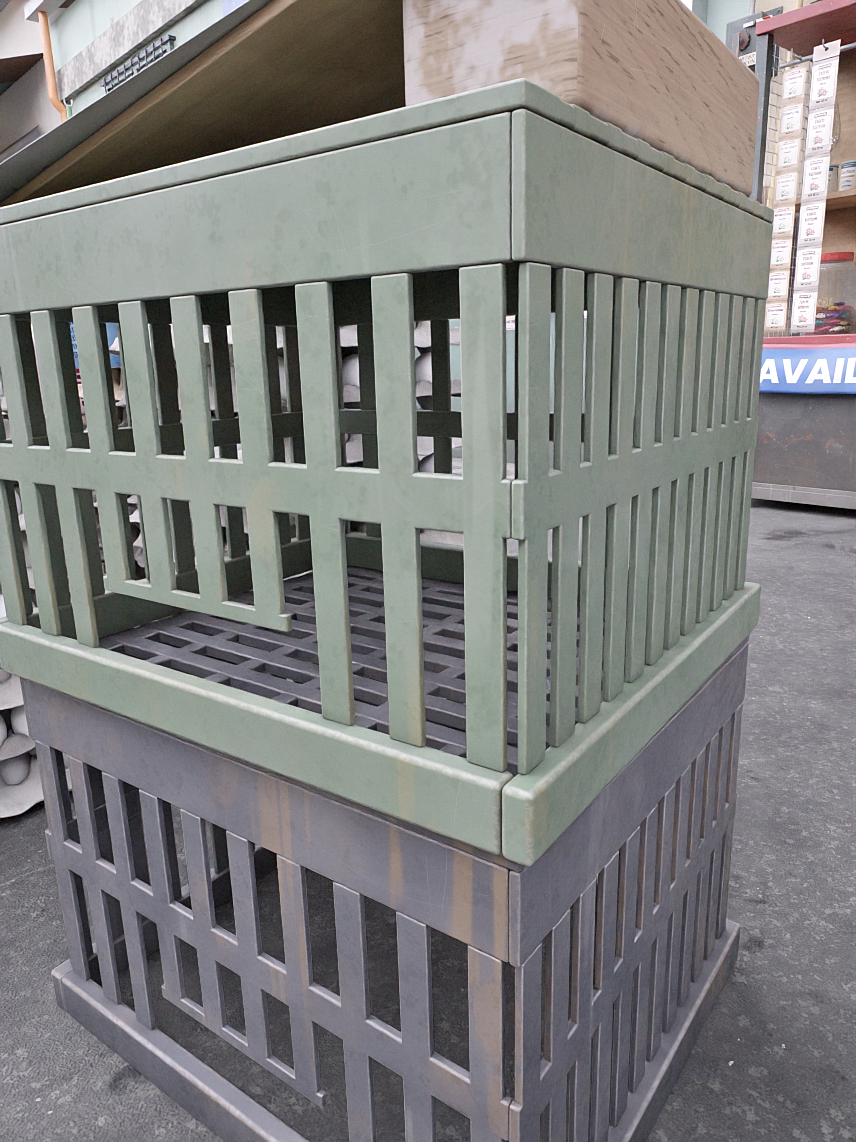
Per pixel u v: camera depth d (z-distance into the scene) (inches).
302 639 21.13
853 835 29.16
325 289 11.54
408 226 10.50
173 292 13.38
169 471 14.48
